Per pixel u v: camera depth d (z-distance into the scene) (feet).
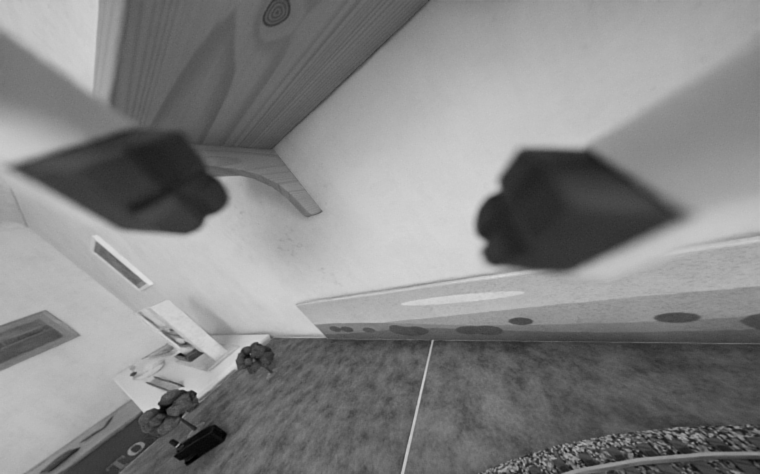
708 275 0.672
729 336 0.738
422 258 1.169
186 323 2.315
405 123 0.849
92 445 3.791
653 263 0.710
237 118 0.791
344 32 0.623
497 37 0.635
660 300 0.760
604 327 0.891
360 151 0.981
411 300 1.249
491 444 0.758
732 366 0.694
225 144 0.921
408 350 1.375
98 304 5.321
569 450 0.660
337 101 0.903
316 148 1.058
